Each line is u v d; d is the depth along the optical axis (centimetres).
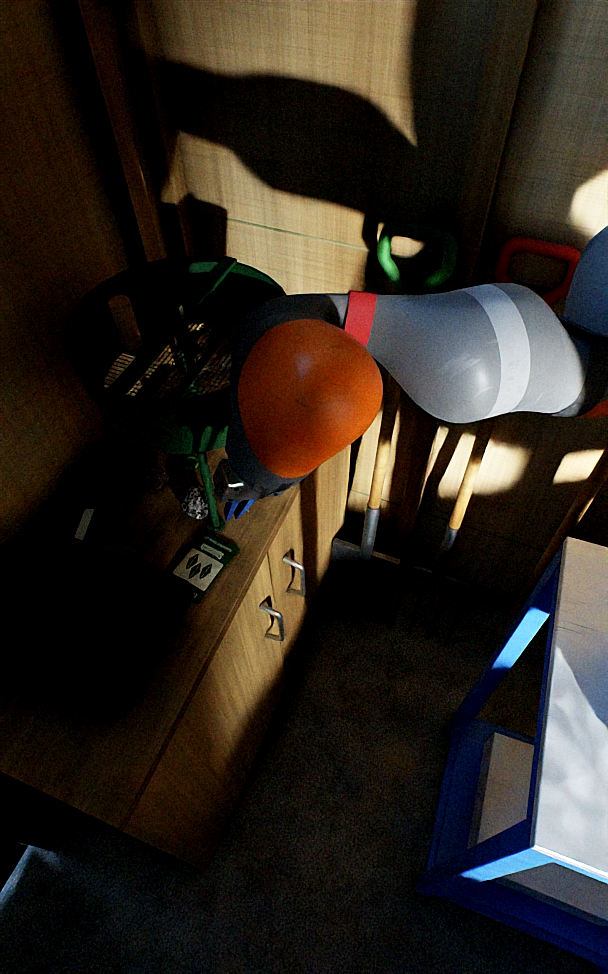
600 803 58.5
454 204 91.7
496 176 84.7
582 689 65.2
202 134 98.6
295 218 104.0
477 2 72.6
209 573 92.0
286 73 86.5
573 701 64.4
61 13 76.3
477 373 55.3
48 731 78.5
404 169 90.5
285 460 55.3
